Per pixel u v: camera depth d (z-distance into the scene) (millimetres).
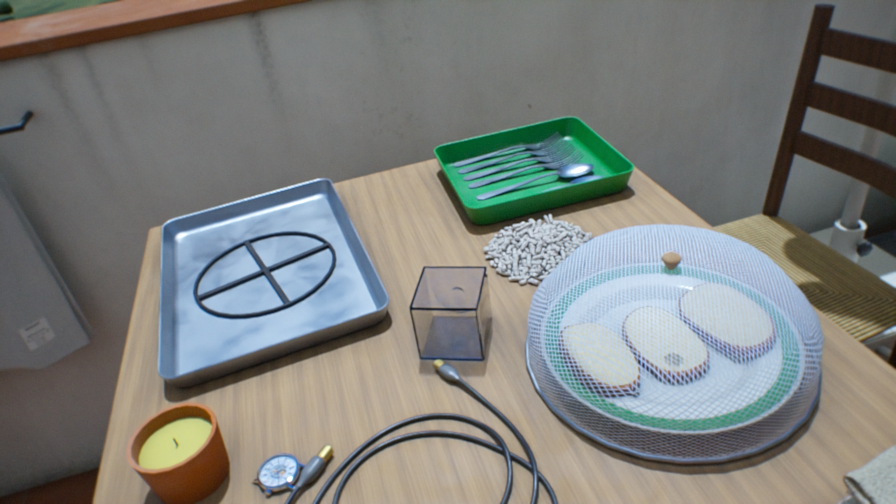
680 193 1717
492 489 587
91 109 1199
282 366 761
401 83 1343
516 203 943
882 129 1134
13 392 1457
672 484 569
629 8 1402
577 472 591
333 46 1265
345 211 990
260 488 621
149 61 1185
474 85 1391
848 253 1592
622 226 914
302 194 1093
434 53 1330
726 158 1700
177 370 770
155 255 1012
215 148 1302
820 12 1171
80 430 1562
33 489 1602
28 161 1215
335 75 1295
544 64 1413
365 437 656
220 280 922
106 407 1549
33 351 1289
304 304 850
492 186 1051
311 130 1340
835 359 663
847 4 1558
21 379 1446
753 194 1796
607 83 1482
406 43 1303
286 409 702
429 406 680
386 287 865
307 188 1093
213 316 853
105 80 1181
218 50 1209
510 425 639
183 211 1351
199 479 603
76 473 1626
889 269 1694
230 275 930
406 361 741
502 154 1144
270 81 1265
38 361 1301
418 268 892
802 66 1230
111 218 1316
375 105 1351
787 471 565
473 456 620
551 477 590
